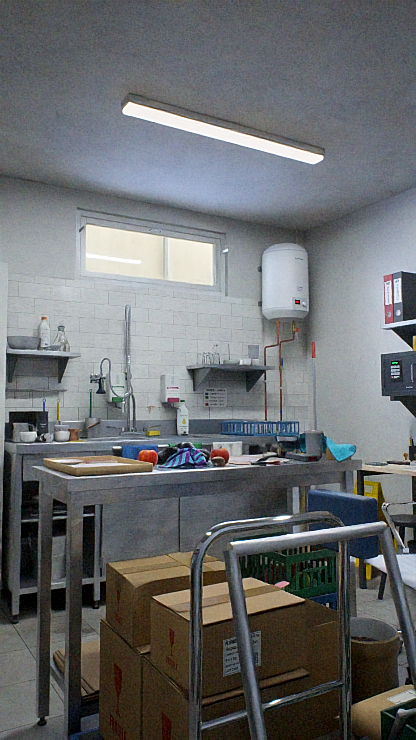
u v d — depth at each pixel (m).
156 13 2.190
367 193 4.036
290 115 2.957
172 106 2.851
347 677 1.278
